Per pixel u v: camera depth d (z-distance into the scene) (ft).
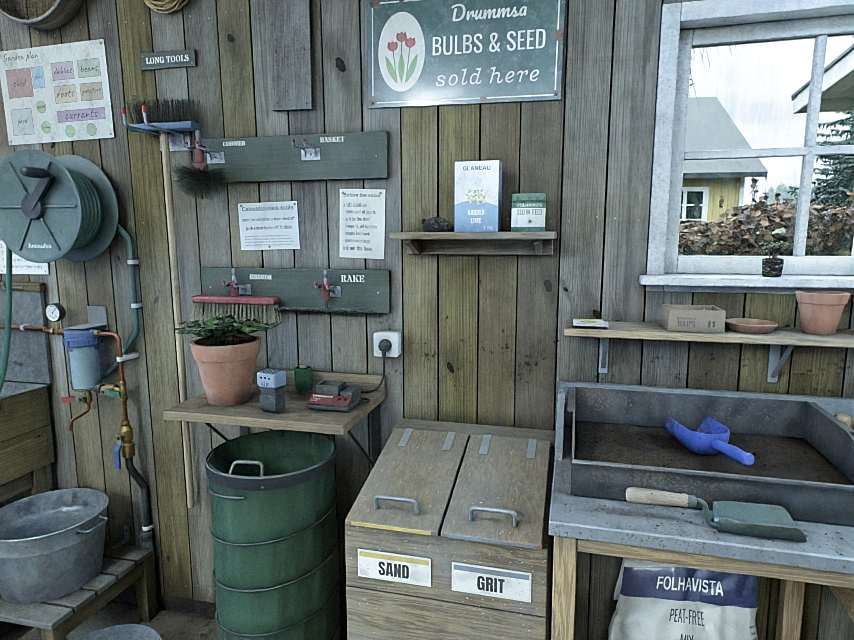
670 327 4.738
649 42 4.925
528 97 5.216
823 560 3.307
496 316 5.604
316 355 6.153
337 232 5.881
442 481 4.739
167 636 6.724
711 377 5.209
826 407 4.904
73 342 6.389
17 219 6.073
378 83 5.533
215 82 5.969
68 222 5.921
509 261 5.493
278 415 5.192
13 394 6.623
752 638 4.767
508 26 5.168
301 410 5.334
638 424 5.082
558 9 5.047
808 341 4.443
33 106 6.545
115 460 6.493
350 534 4.487
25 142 6.644
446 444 5.216
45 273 6.844
